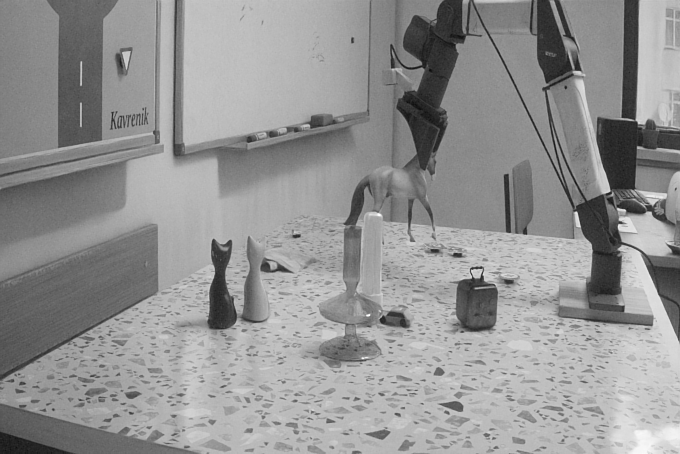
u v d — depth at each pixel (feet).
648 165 12.354
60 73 4.493
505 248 6.574
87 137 4.825
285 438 3.093
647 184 12.393
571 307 4.719
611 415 3.341
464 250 6.243
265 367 3.818
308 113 9.007
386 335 4.343
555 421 3.291
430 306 4.898
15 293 4.194
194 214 6.479
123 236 5.336
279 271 5.590
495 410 3.403
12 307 4.171
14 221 4.230
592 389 3.633
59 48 4.462
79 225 4.879
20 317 4.246
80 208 4.879
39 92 4.307
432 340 4.284
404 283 5.400
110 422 3.126
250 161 7.572
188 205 6.365
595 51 12.412
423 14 13.185
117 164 5.283
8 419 3.198
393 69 5.566
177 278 6.245
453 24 5.357
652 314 4.583
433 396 3.544
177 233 6.205
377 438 3.122
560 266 6.019
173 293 4.956
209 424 3.177
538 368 3.901
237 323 4.444
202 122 6.414
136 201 5.562
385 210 13.298
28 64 4.185
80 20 4.649
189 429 3.121
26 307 4.299
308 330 4.379
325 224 7.281
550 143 12.805
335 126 9.240
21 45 4.108
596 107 12.511
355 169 11.300
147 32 5.457
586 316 4.698
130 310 4.574
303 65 8.745
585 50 12.459
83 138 4.782
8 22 3.978
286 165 8.546
